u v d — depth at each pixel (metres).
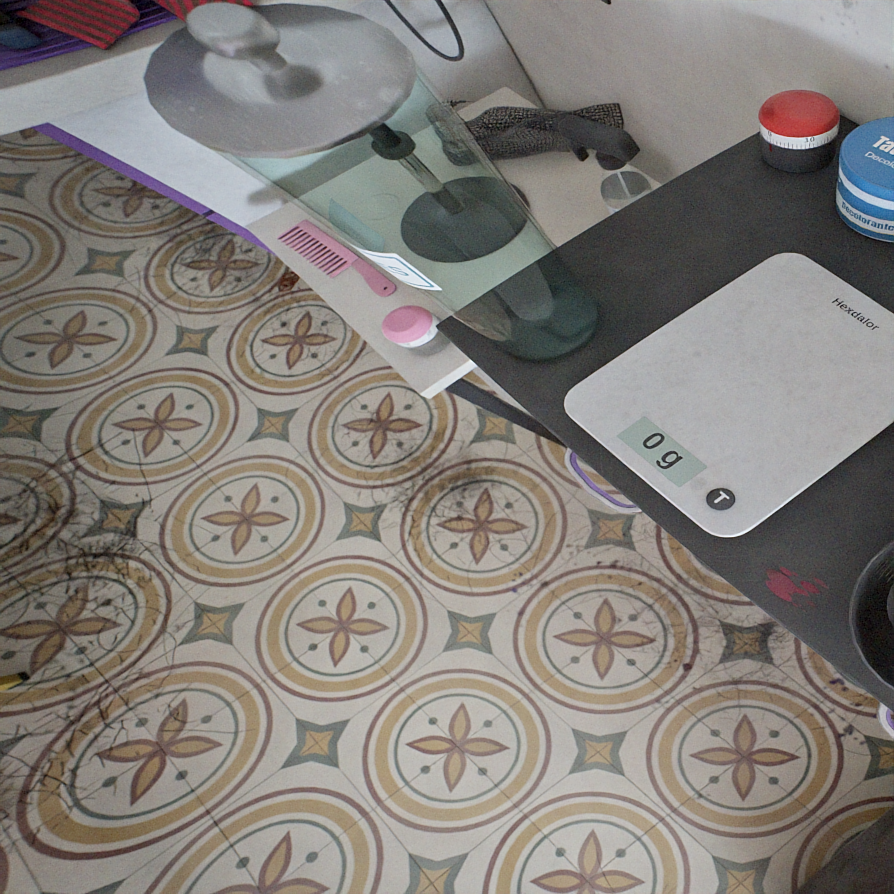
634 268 0.460
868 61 0.446
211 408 1.360
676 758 1.115
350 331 1.421
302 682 1.163
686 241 0.468
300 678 1.165
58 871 1.081
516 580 1.229
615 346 0.439
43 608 1.220
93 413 1.359
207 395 1.371
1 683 1.148
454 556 1.245
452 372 0.715
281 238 0.783
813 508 0.401
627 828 1.075
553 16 0.719
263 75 0.196
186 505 1.284
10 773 1.129
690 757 1.116
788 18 0.461
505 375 0.433
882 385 0.409
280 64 0.196
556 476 1.299
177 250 1.506
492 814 1.084
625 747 1.122
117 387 1.380
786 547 0.393
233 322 1.434
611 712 1.144
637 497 0.404
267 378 1.383
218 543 1.256
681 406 0.405
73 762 1.130
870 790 1.093
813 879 0.853
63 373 1.393
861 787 1.095
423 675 1.167
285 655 1.180
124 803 1.106
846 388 0.408
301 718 1.142
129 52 0.649
